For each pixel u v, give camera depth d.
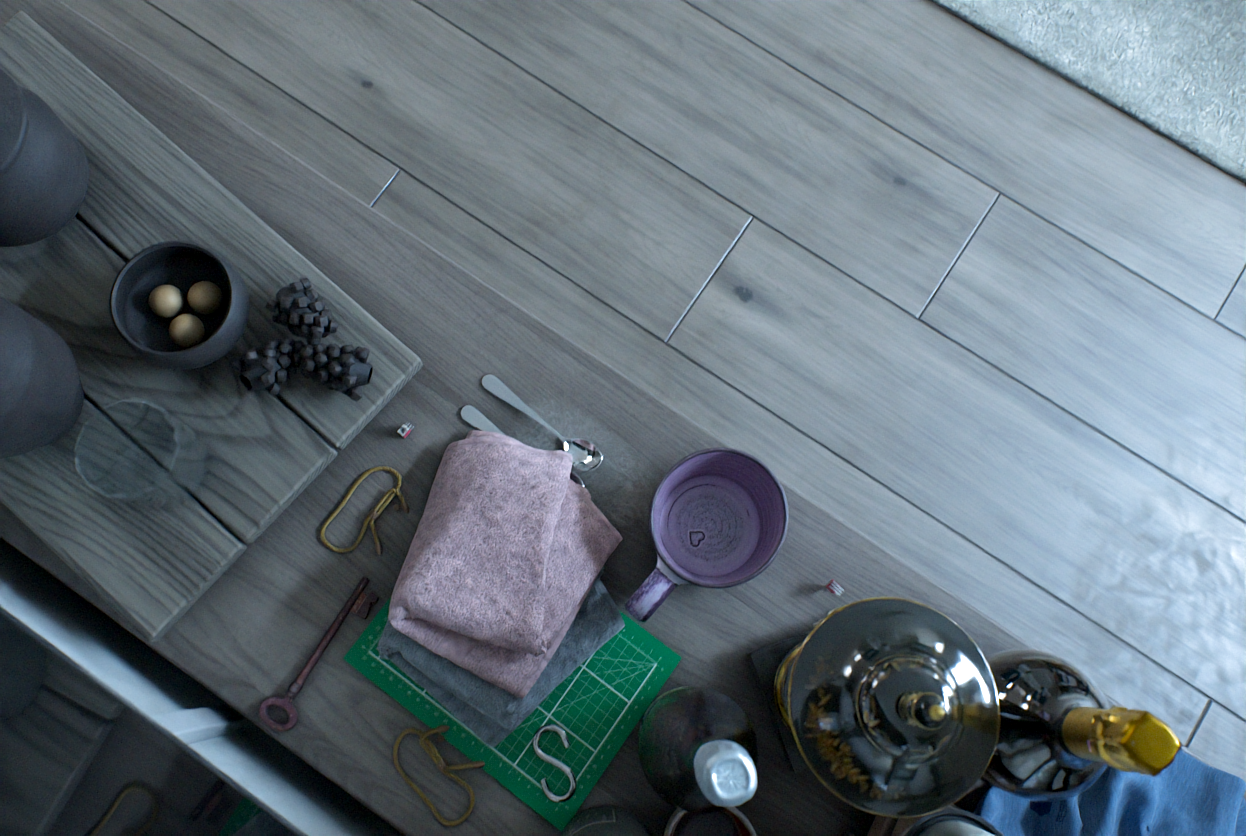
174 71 1.704
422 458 1.004
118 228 1.002
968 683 0.734
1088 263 1.652
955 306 1.634
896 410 1.596
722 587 0.898
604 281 1.636
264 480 0.951
